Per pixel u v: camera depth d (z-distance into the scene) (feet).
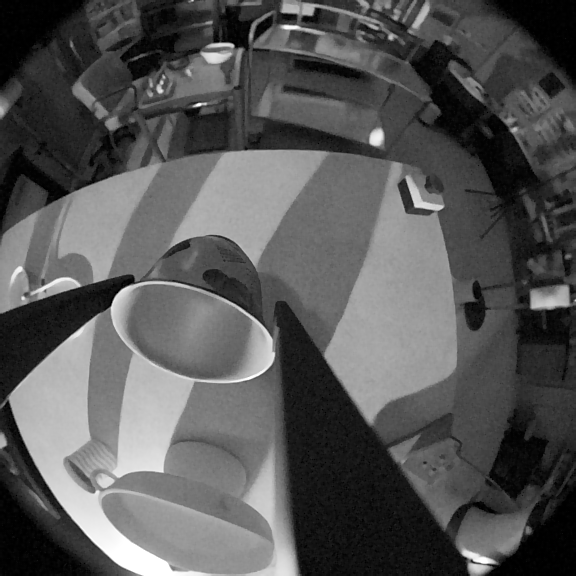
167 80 1.273
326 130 3.525
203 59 1.534
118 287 0.263
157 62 3.065
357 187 1.156
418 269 1.146
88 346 0.817
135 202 0.962
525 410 4.048
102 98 1.628
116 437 0.757
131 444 0.770
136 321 0.318
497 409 4.351
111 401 0.796
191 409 0.875
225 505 0.399
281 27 2.007
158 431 0.822
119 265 0.910
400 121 5.092
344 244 1.092
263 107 3.465
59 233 0.846
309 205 1.094
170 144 2.306
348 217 1.118
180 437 0.838
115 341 0.856
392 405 1.017
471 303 4.378
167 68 1.453
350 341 1.030
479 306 4.280
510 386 4.574
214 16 2.047
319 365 0.173
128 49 2.106
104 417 0.766
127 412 0.806
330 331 1.023
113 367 0.833
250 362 0.381
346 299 1.055
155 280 0.214
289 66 4.551
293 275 1.033
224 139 2.451
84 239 0.883
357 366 1.019
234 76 1.516
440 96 4.348
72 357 0.780
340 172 1.155
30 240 0.774
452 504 0.425
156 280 0.214
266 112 3.451
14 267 0.704
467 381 4.211
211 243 0.339
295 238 1.059
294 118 3.512
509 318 4.825
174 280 0.220
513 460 2.993
